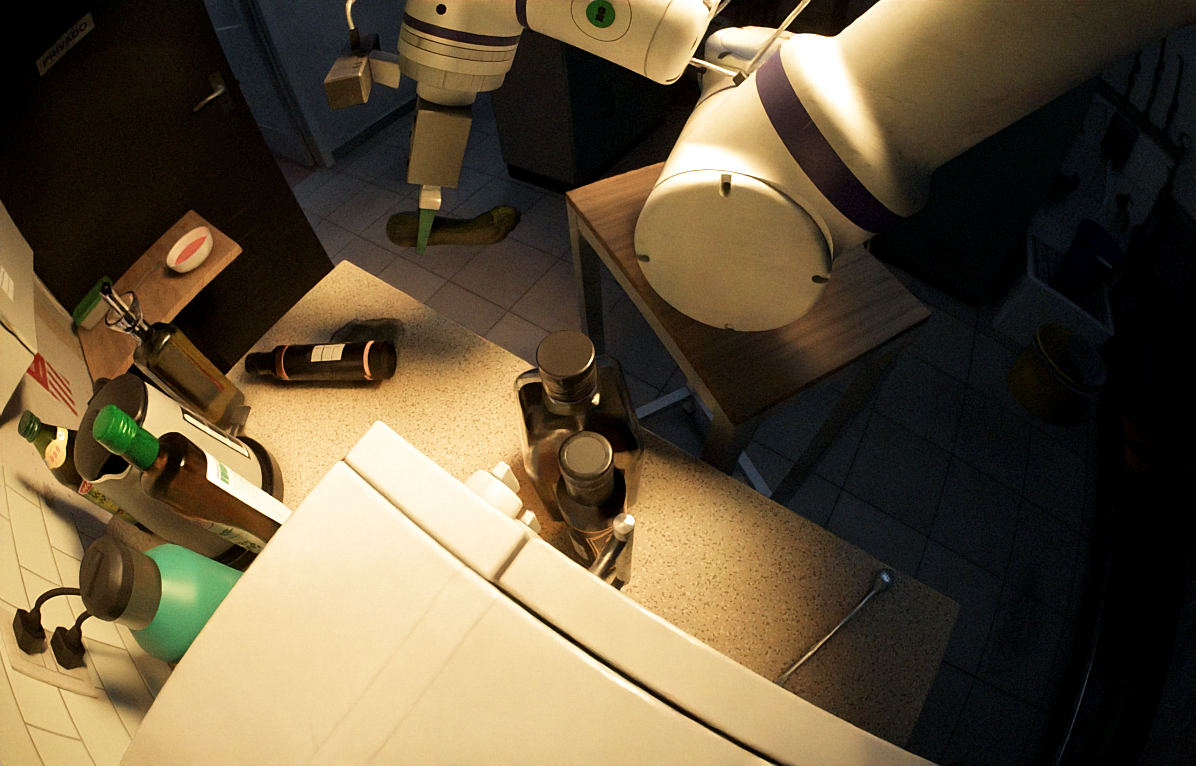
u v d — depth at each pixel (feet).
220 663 0.620
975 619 3.772
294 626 0.660
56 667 0.696
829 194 0.939
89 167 2.899
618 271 2.245
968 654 3.606
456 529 0.748
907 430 4.921
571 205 2.450
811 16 8.247
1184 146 2.318
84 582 0.631
